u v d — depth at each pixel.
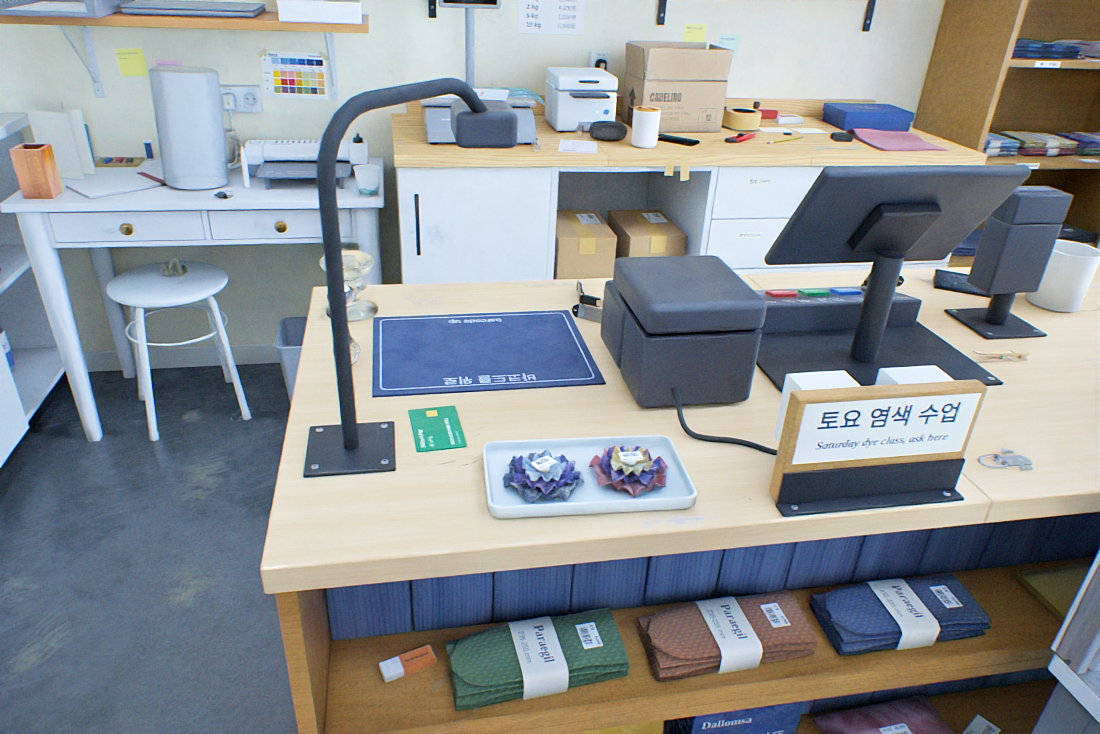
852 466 0.754
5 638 1.698
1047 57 2.501
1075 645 0.818
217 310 2.333
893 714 1.141
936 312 1.201
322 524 0.708
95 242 2.092
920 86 2.797
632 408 0.911
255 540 2.006
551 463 0.761
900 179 0.887
